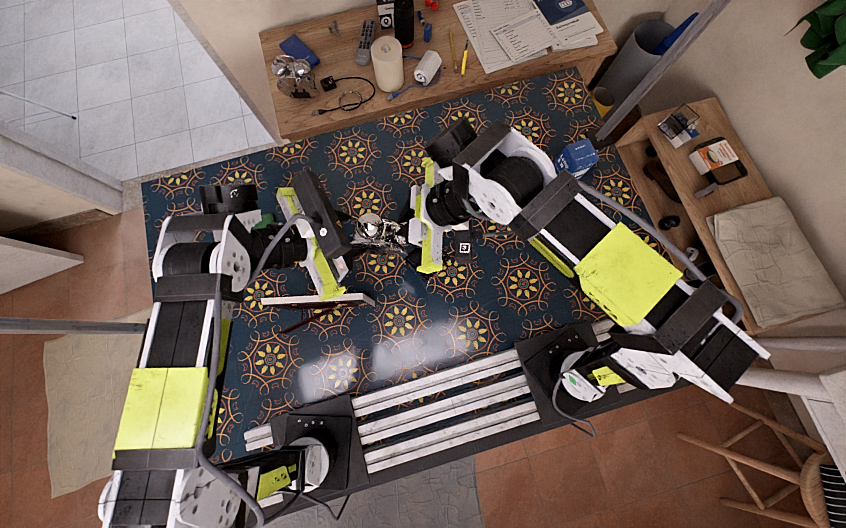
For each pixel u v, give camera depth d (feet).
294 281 2.691
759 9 3.801
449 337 2.563
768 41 3.801
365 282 2.677
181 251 1.055
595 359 1.480
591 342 2.386
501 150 1.230
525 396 2.453
